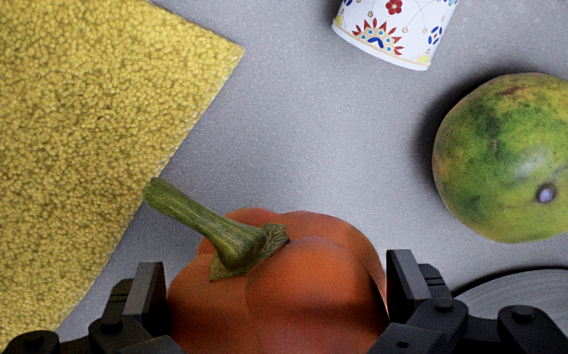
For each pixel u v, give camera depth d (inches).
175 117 14.17
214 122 14.61
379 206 16.33
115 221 14.93
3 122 13.58
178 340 9.38
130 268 15.75
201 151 14.84
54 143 13.96
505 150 13.66
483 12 14.70
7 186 14.17
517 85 14.13
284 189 15.64
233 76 14.25
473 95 14.51
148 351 7.18
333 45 14.38
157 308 9.13
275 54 14.22
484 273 17.85
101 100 13.75
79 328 16.19
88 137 14.02
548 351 7.28
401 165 15.96
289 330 8.82
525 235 14.45
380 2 12.56
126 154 14.31
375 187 16.08
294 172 15.50
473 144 13.94
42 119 13.71
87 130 13.96
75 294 15.52
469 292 17.47
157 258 15.78
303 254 8.99
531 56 15.38
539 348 7.33
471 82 15.38
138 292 8.87
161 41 13.44
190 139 14.67
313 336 8.79
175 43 13.51
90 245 15.06
